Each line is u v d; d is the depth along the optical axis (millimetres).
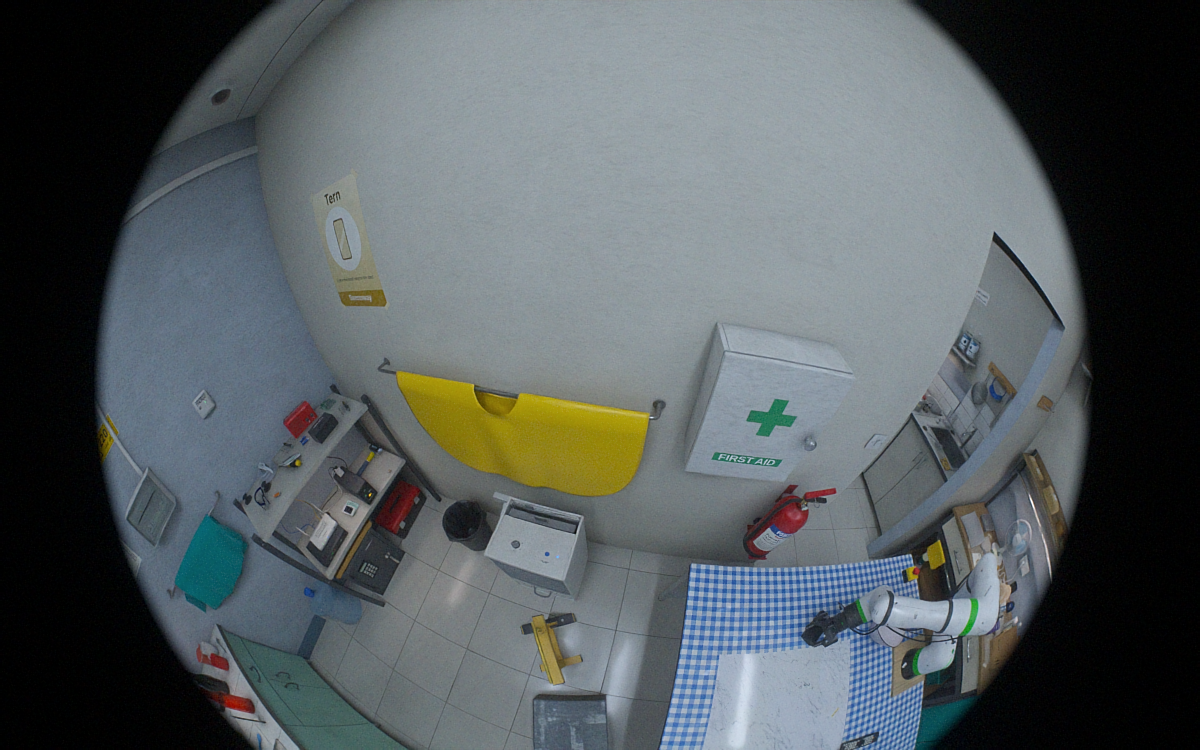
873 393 583
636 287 608
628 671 1053
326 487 1238
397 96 367
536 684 985
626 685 986
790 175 368
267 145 389
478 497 1695
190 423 383
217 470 516
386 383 1129
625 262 577
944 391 1249
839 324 514
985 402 761
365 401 1202
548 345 770
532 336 763
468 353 865
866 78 157
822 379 473
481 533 1507
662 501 1159
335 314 925
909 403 552
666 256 547
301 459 897
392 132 436
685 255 535
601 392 833
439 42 275
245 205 482
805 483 887
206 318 447
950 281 313
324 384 1232
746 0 142
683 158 412
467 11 221
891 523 1267
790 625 661
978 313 818
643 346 701
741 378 527
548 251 599
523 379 878
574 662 1076
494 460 1099
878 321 468
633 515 1307
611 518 1384
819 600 703
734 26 199
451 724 694
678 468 982
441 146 463
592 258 588
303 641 709
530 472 1063
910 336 447
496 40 285
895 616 332
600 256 581
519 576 1158
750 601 775
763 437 610
